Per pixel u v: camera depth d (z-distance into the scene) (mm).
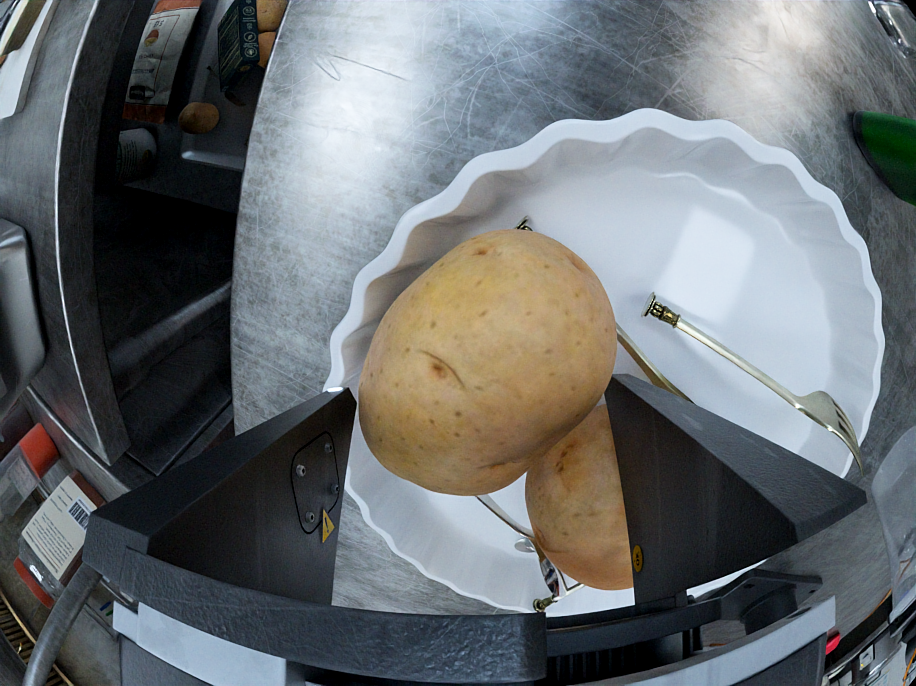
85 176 164
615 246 143
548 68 122
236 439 84
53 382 242
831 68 76
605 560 120
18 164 137
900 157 56
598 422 136
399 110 140
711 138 89
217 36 571
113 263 597
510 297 95
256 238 177
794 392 150
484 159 108
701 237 132
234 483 65
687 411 81
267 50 531
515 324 95
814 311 130
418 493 220
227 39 517
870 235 107
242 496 67
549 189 138
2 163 139
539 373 96
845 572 224
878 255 109
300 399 218
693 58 104
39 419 318
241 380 222
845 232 85
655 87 115
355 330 144
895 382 131
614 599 215
